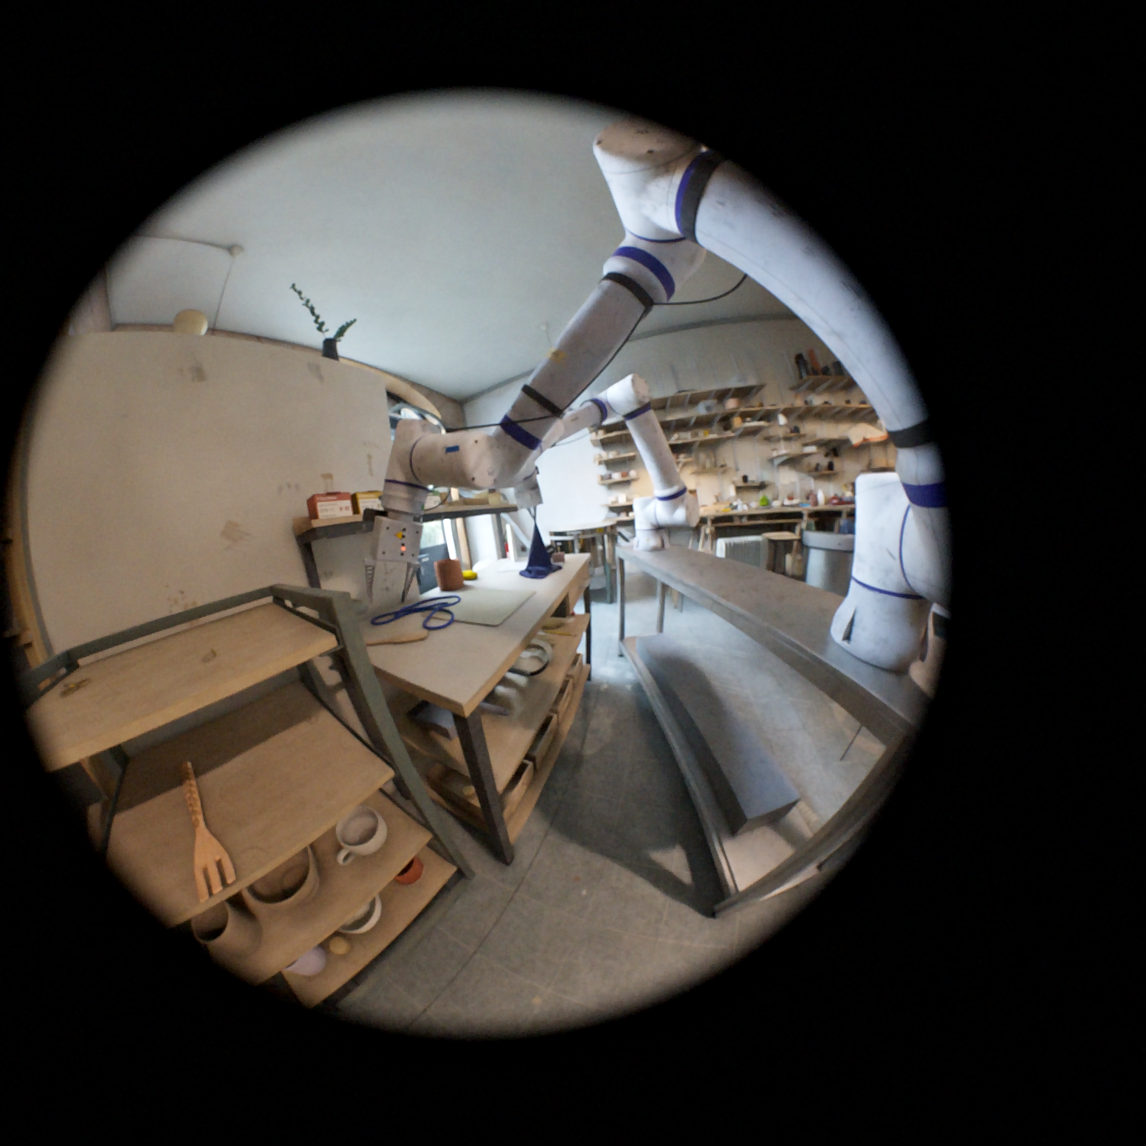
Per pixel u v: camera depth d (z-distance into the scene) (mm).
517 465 474
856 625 128
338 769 266
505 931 259
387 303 1623
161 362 243
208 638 259
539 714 642
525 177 509
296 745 305
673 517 947
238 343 401
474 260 1278
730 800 317
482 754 377
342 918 134
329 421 693
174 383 291
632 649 1305
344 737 332
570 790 704
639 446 905
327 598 241
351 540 776
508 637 503
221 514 451
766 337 1234
